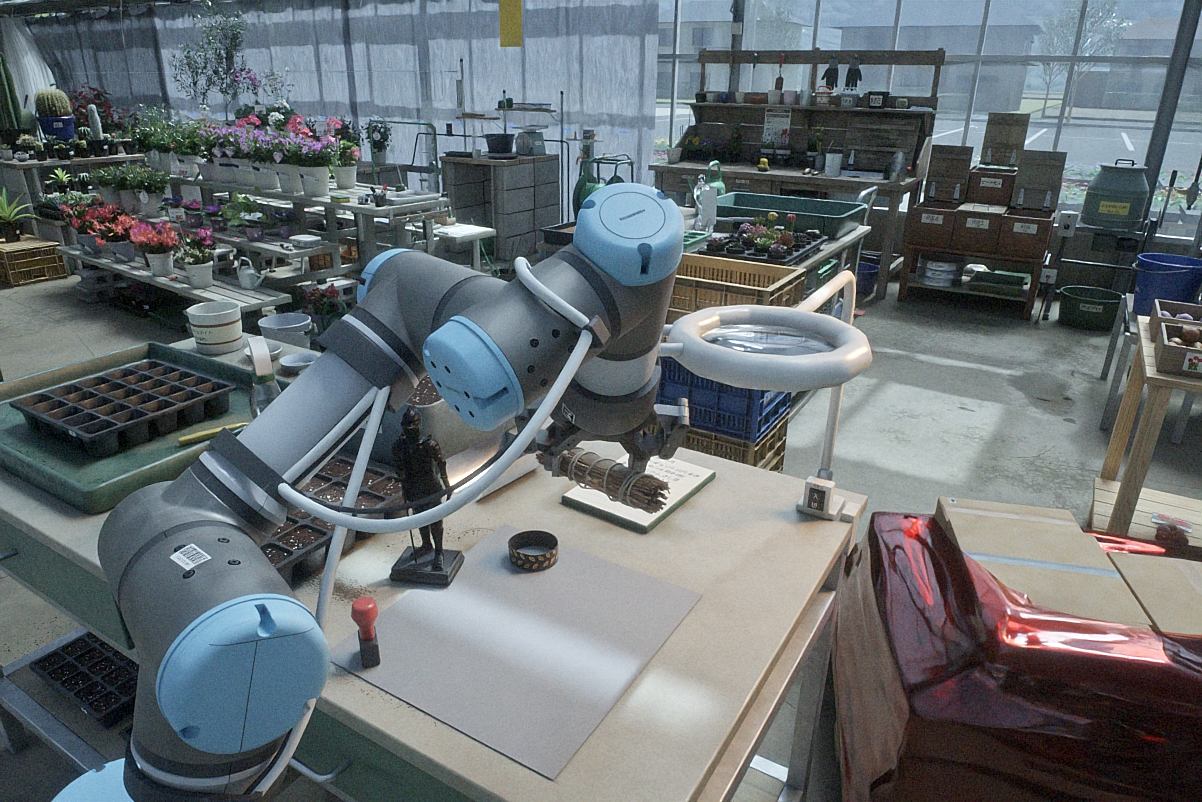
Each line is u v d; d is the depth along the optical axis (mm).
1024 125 5320
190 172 5333
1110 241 4928
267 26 8403
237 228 4532
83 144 6162
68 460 1296
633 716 799
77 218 5259
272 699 363
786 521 1158
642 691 832
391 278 491
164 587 374
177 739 360
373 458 1317
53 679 1597
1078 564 1399
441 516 378
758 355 691
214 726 347
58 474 1169
